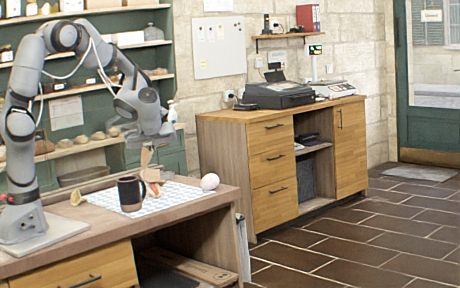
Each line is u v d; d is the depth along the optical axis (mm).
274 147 4105
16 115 1474
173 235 2452
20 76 1500
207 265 2301
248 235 4100
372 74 6006
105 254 1695
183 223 2380
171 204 1924
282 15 4839
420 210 4660
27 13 2826
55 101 3232
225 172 4111
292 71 5021
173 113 3743
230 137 3998
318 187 4872
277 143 4126
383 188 5354
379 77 6117
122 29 3577
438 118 5969
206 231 2287
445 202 4836
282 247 3987
